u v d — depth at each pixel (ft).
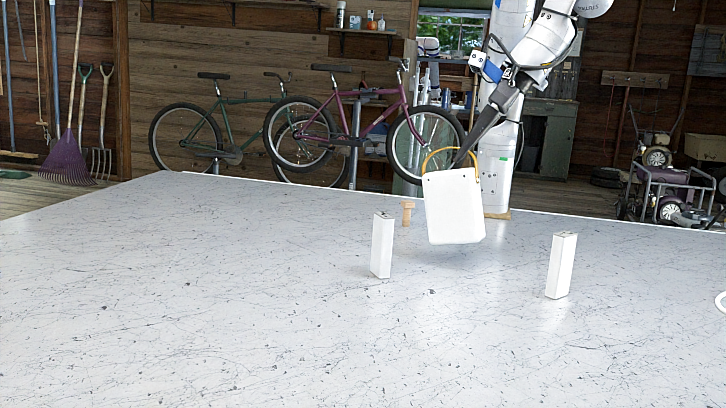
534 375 2.485
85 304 2.852
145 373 2.297
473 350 2.660
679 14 22.325
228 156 12.103
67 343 2.483
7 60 17.753
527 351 2.689
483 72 3.620
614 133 23.663
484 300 3.231
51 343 2.475
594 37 23.104
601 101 23.521
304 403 2.171
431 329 2.837
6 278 3.092
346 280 3.375
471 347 2.687
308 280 3.336
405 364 2.496
